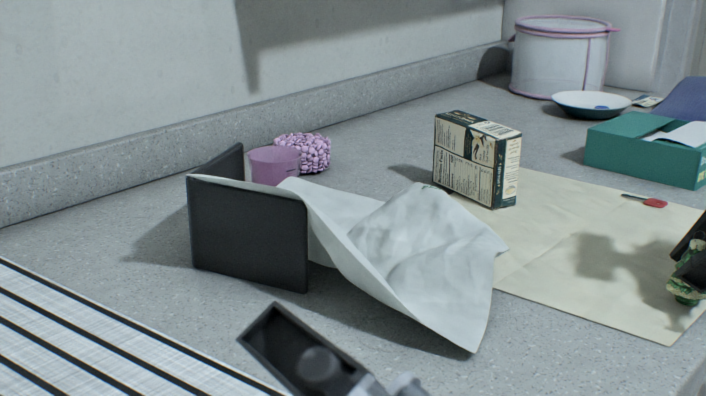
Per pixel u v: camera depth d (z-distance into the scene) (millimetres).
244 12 1056
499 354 634
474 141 904
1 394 571
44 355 618
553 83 1511
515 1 1552
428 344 646
